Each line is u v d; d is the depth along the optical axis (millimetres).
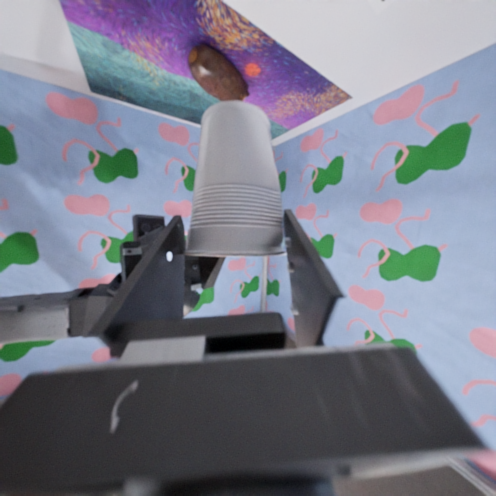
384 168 451
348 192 531
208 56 306
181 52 334
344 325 579
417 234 410
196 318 57
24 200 439
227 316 58
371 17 270
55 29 300
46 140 441
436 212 381
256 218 106
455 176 354
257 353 53
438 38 298
